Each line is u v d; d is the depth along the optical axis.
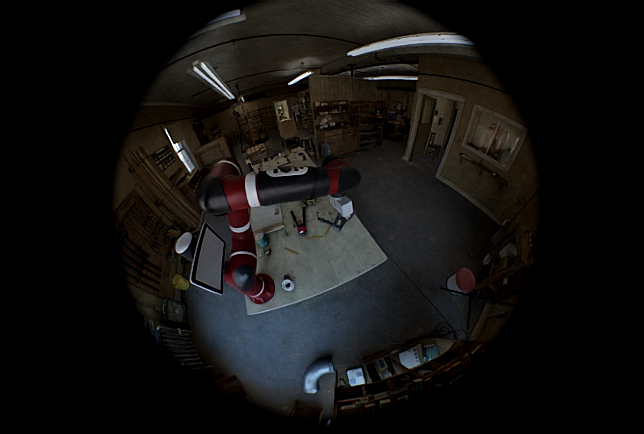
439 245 1.608
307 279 0.752
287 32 1.086
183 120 2.476
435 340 0.713
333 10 0.631
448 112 3.348
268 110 7.406
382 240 1.823
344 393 0.377
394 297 1.244
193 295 1.201
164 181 1.493
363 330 1.033
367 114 3.676
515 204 1.106
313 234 0.994
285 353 0.870
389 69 3.546
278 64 2.664
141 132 0.850
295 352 0.886
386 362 0.674
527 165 0.700
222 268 0.411
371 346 0.891
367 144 4.388
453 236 1.660
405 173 3.064
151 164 1.189
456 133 1.908
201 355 0.612
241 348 0.838
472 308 0.831
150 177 1.134
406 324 0.989
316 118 3.181
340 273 0.768
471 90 1.113
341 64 2.907
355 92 3.177
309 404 0.433
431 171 3.126
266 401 0.401
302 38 1.384
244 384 0.507
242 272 0.451
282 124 4.027
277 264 0.831
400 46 0.950
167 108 1.562
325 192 0.354
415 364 0.578
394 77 3.228
